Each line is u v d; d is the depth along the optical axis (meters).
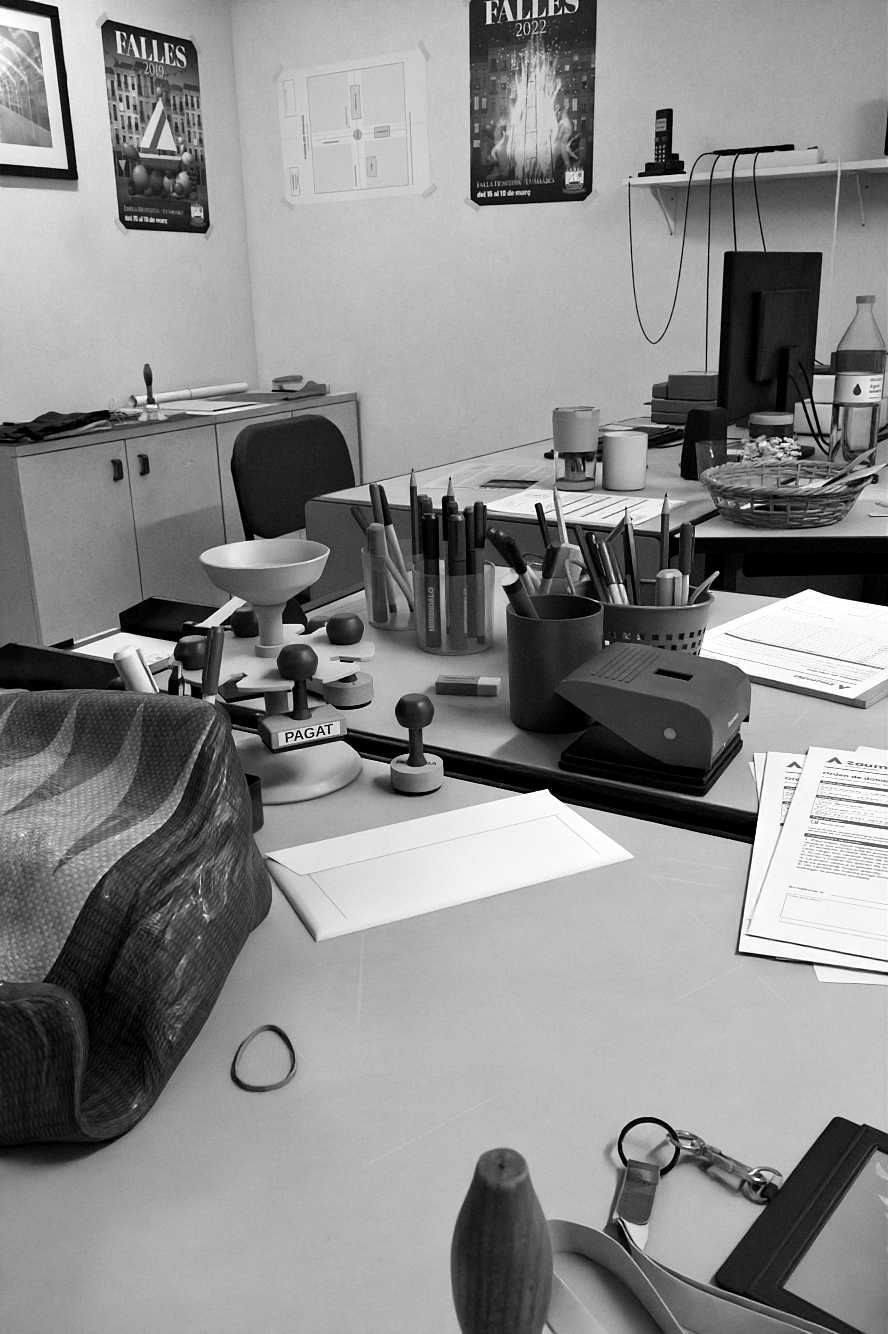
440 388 3.896
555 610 1.005
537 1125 0.518
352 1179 0.490
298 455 2.858
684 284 3.374
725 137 3.200
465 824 0.794
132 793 0.640
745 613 1.287
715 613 1.290
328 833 0.799
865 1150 0.491
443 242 3.736
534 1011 0.599
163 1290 0.438
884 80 2.962
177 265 3.858
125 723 0.674
